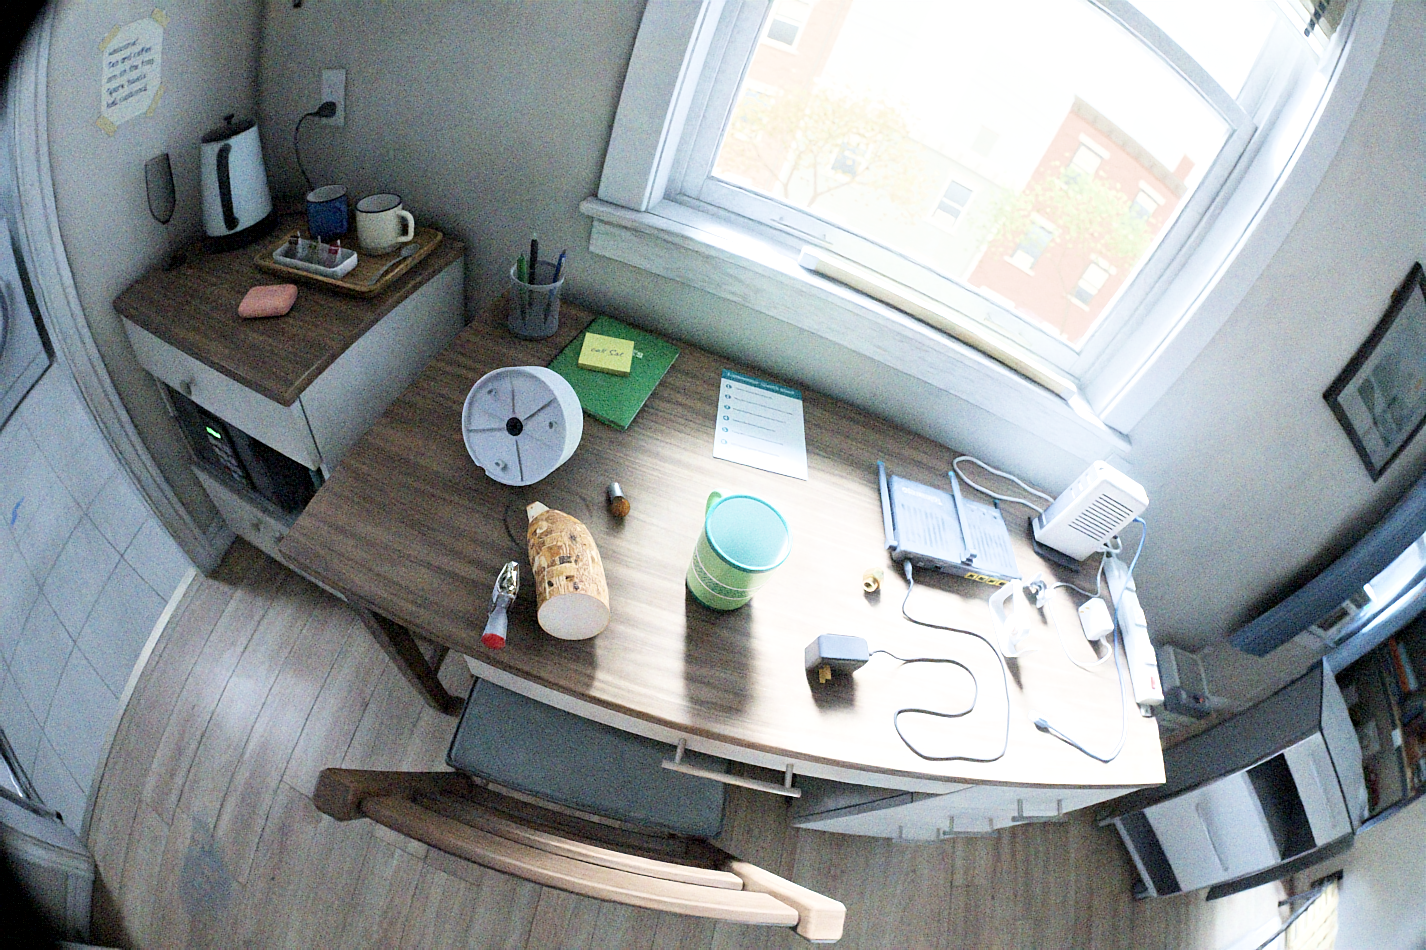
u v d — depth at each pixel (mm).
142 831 352
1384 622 942
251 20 393
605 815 590
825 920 275
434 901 671
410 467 524
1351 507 786
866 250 793
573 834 458
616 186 679
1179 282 660
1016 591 653
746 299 788
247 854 516
